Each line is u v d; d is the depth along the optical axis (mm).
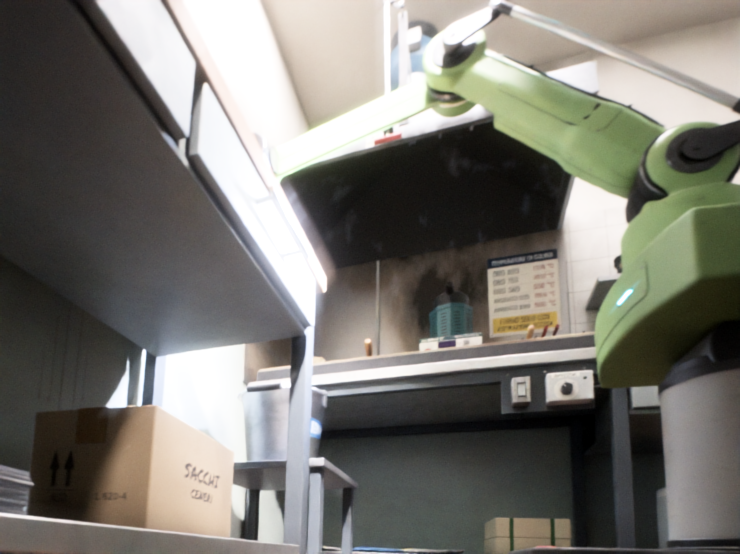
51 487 634
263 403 1287
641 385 854
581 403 1377
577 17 1968
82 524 415
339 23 2061
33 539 367
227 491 842
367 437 2273
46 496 635
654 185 683
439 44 864
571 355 1388
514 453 2024
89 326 1049
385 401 1832
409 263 2301
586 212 2028
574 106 749
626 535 1297
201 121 578
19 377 881
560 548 574
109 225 687
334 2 1975
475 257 2186
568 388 1341
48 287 942
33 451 650
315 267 1012
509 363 1450
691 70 1942
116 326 1005
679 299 572
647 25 1972
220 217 664
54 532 386
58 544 390
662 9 1902
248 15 1841
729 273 520
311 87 2375
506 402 1462
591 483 1902
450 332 1820
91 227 692
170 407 1342
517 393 1412
